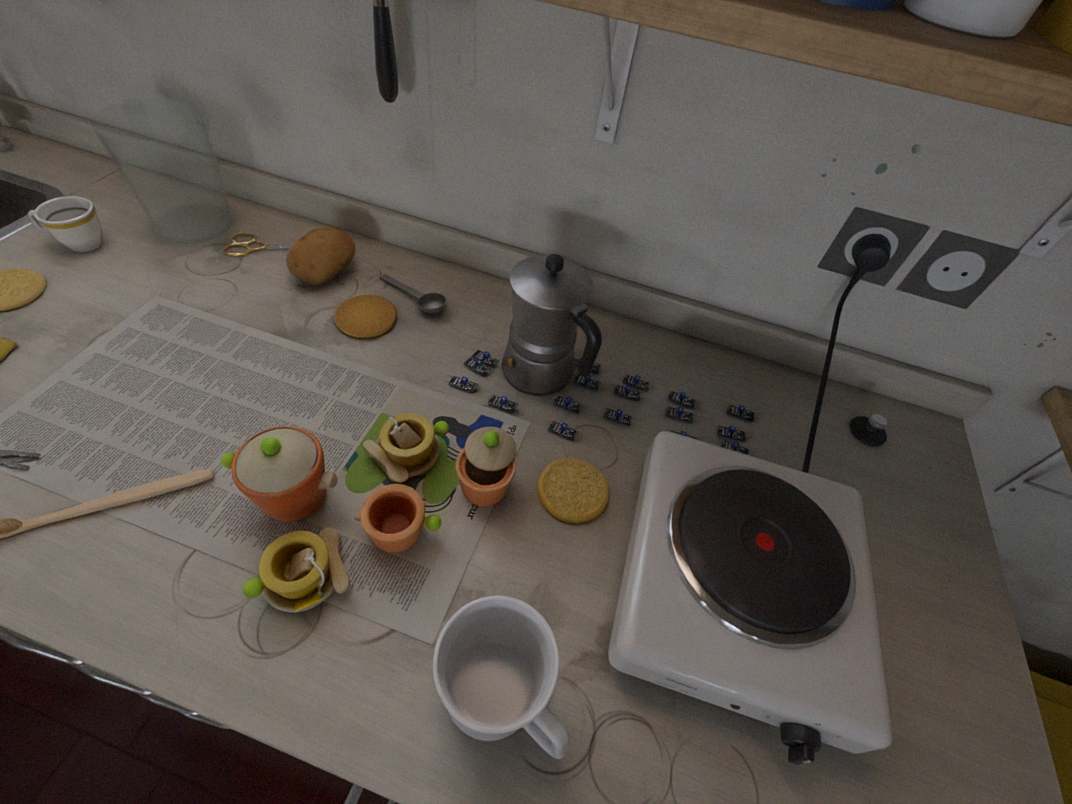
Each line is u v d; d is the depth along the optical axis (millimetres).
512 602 375
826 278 617
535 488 544
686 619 412
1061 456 681
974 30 317
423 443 518
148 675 403
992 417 678
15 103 816
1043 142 465
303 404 577
